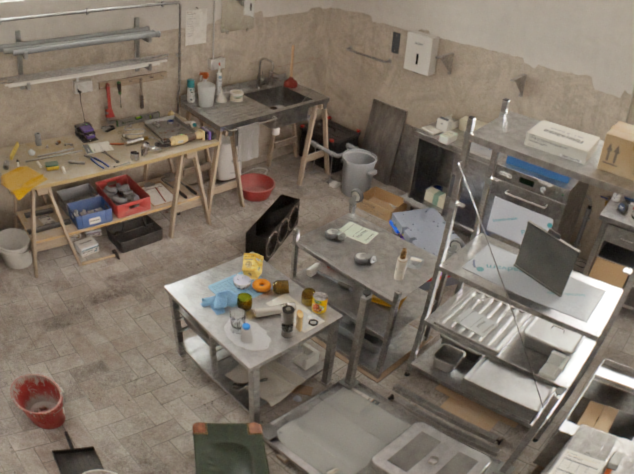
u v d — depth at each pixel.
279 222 3.908
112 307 2.974
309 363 2.526
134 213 3.683
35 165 3.201
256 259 2.704
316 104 4.814
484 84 4.430
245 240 4.009
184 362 2.611
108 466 1.684
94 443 1.816
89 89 3.828
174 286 2.546
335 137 5.294
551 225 3.247
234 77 4.907
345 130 5.478
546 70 4.004
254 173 4.873
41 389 1.994
